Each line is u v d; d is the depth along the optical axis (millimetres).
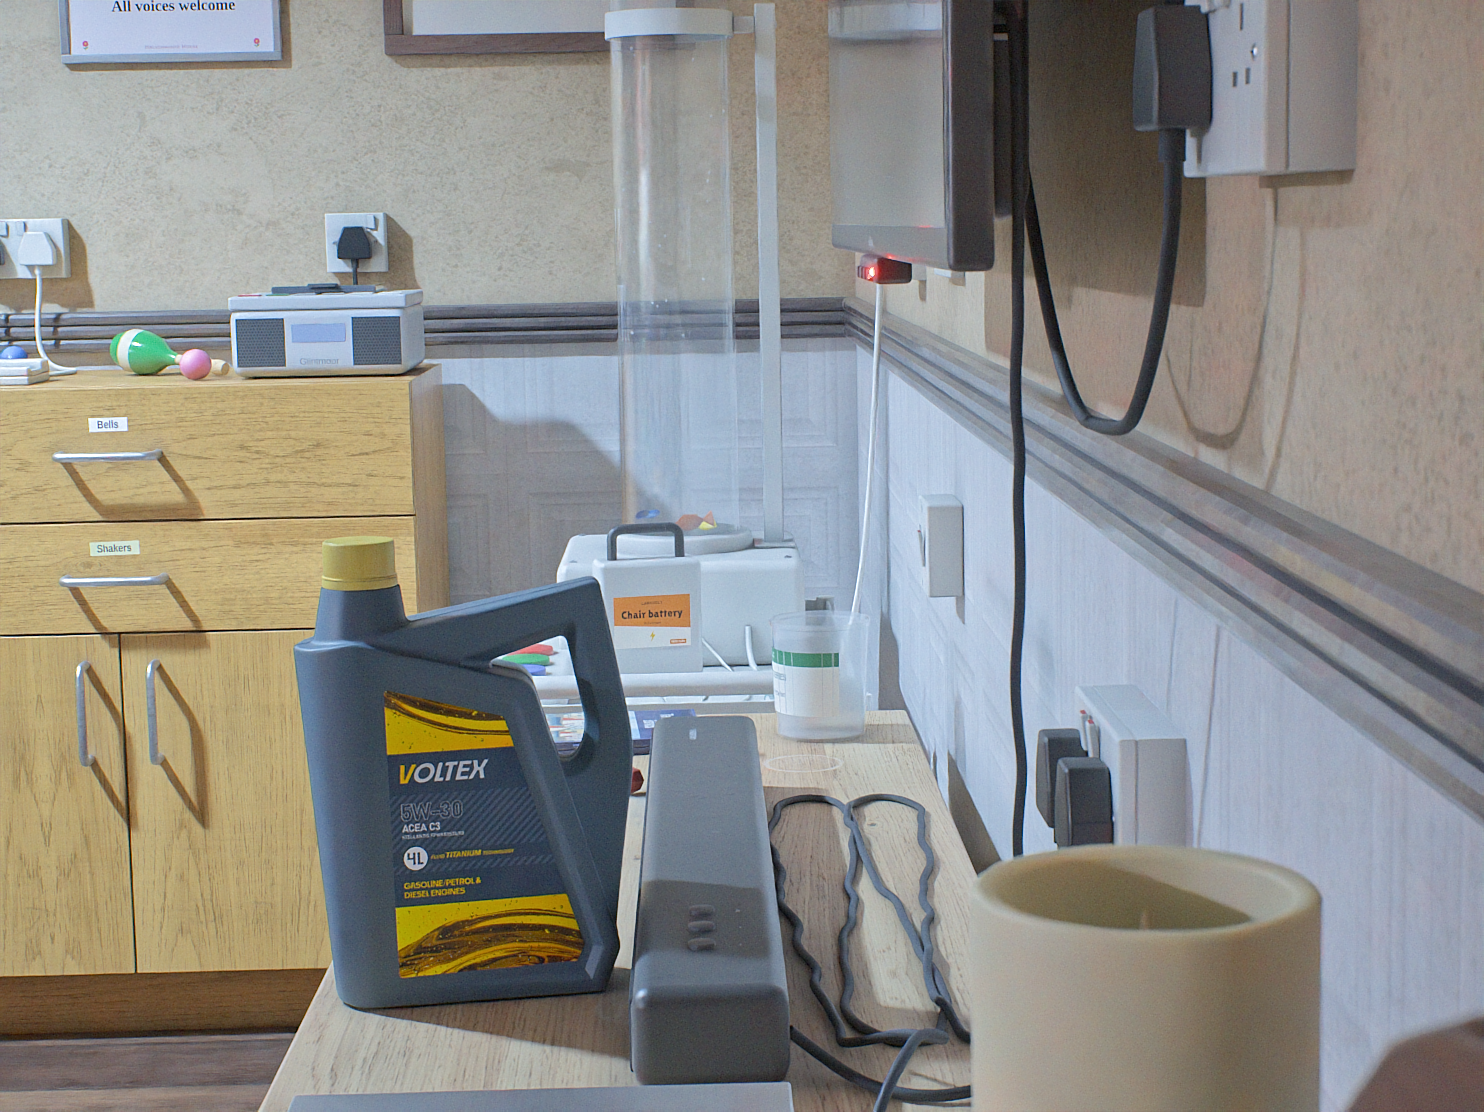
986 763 2143
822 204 3745
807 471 3796
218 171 3722
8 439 3324
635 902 1797
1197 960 506
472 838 1560
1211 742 1188
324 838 1560
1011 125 1151
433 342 3740
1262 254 1059
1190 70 987
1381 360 879
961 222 1134
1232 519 1028
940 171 1153
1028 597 1843
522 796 1565
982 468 2124
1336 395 942
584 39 3685
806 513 3804
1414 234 836
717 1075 1386
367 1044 1498
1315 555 897
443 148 3723
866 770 2211
